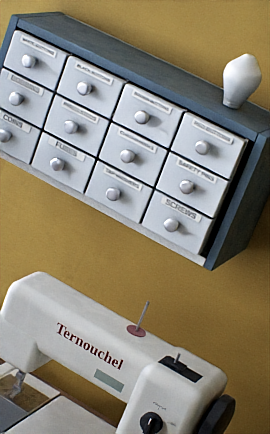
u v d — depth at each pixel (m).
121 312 1.977
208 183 1.656
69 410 1.812
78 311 1.672
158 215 1.704
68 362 1.667
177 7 1.814
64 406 1.818
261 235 1.829
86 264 1.989
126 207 1.726
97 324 1.655
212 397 1.607
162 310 1.939
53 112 1.750
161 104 1.662
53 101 1.746
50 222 2.005
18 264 2.055
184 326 1.926
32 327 1.683
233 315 1.880
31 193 2.011
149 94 1.675
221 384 1.637
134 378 1.620
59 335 1.663
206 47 1.806
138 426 1.616
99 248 1.971
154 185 1.699
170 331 1.941
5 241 2.057
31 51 1.746
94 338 1.639
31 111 1.767
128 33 1.863
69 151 1.748
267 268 1.836
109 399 2.025
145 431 1.591
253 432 1.907
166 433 1.597
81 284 2.002
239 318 1.877
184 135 1.658
